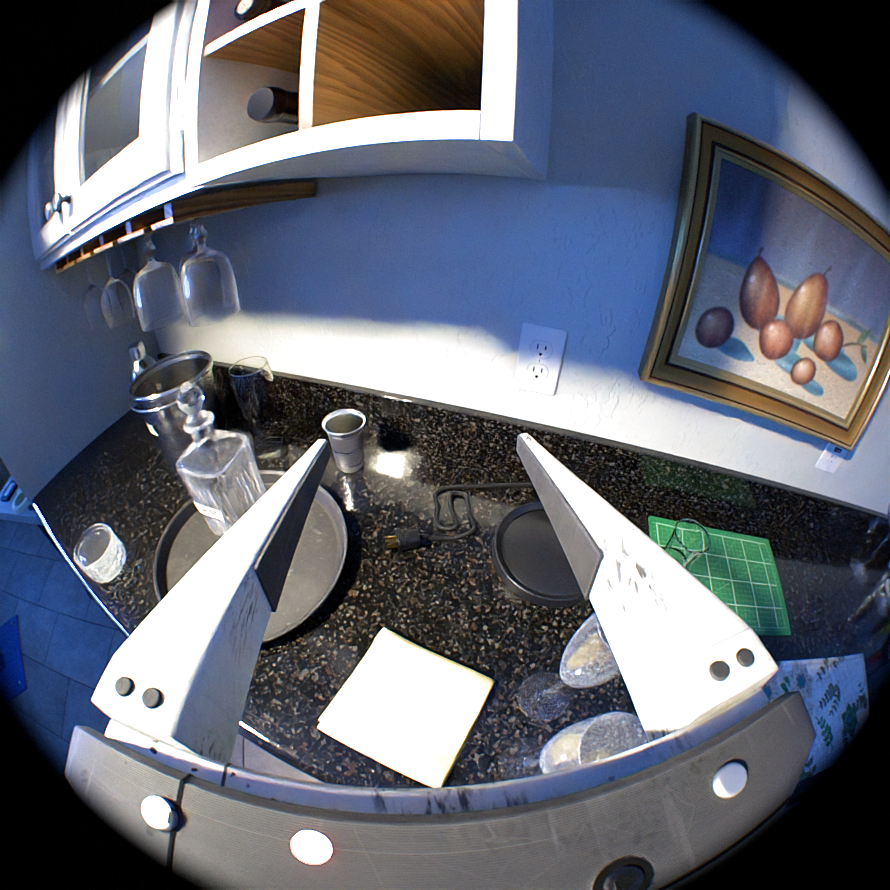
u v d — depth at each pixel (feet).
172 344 2.694
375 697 1.108
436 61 0.736
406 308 1.865
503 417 2.038
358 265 1.790
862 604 1.043
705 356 1.400
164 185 0.736
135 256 2.184
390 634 1.294
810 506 1.534
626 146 1.049
